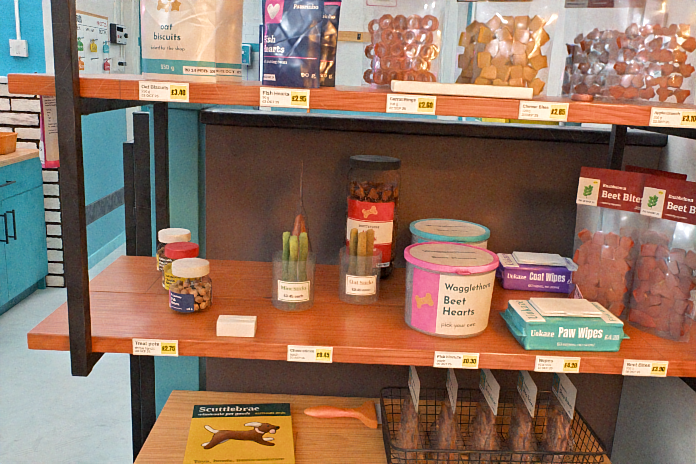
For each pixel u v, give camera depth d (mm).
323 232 1500
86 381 2721
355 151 1456
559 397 1262
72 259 942
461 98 919
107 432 2355
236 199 1480
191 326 1055
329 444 1313
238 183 1471
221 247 1506
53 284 3810
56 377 2742
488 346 1037
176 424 1357
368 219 1284
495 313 1186
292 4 966
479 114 925
